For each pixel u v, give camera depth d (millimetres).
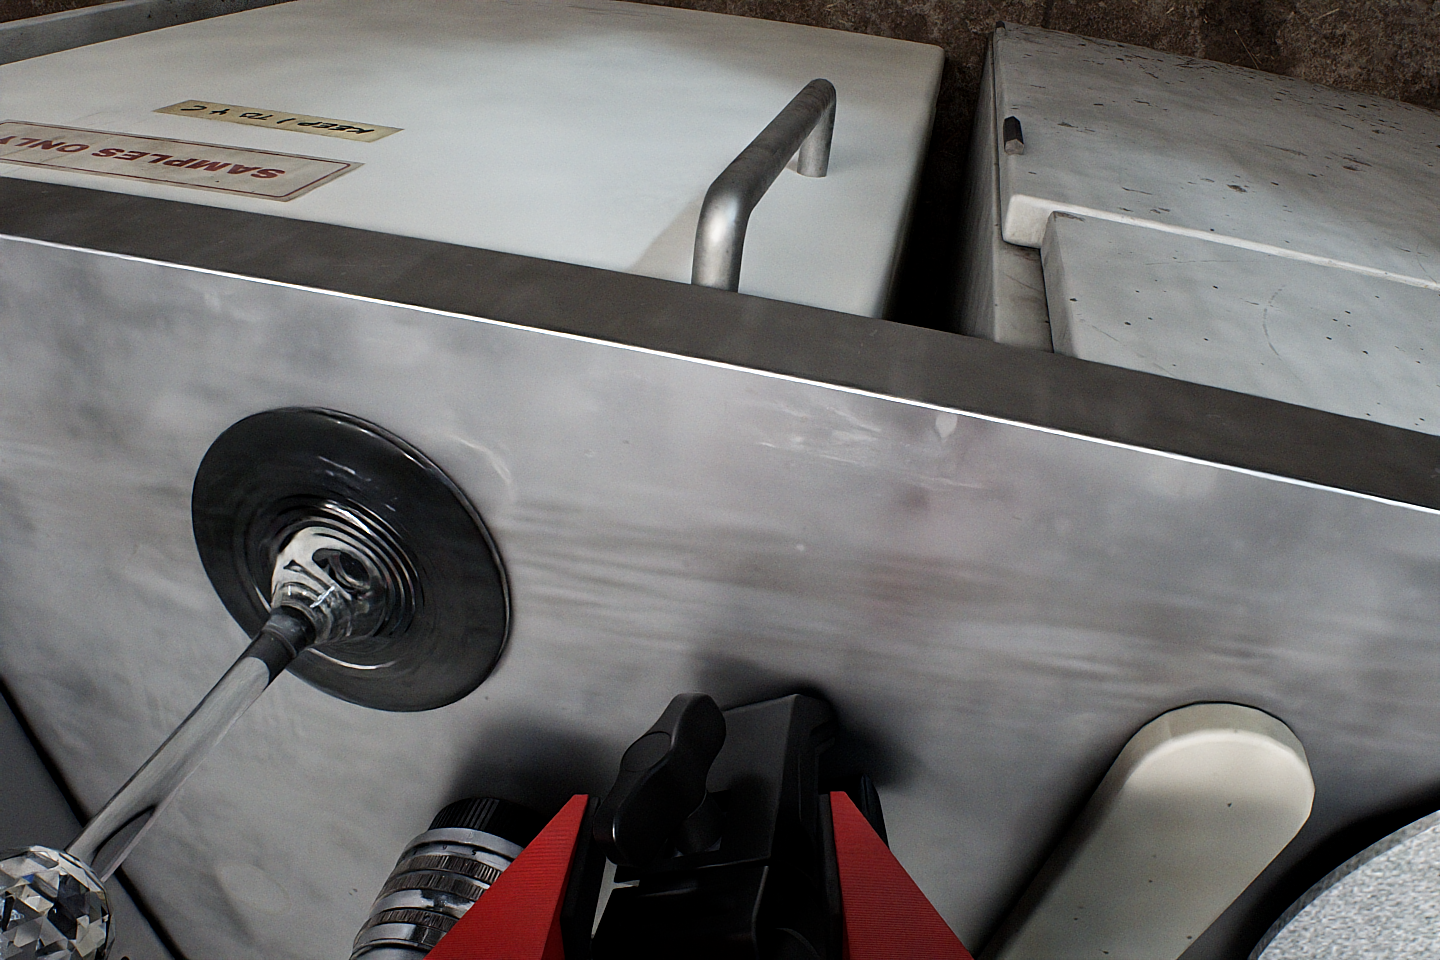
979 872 226
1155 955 212
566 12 867
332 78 572
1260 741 180
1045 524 182
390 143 460
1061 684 197
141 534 236
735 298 207
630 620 213
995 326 301
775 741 189
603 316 193
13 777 278
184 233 211
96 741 283
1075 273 286
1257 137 528
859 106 631
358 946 219
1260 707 189
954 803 217
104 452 226
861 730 213
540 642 222
